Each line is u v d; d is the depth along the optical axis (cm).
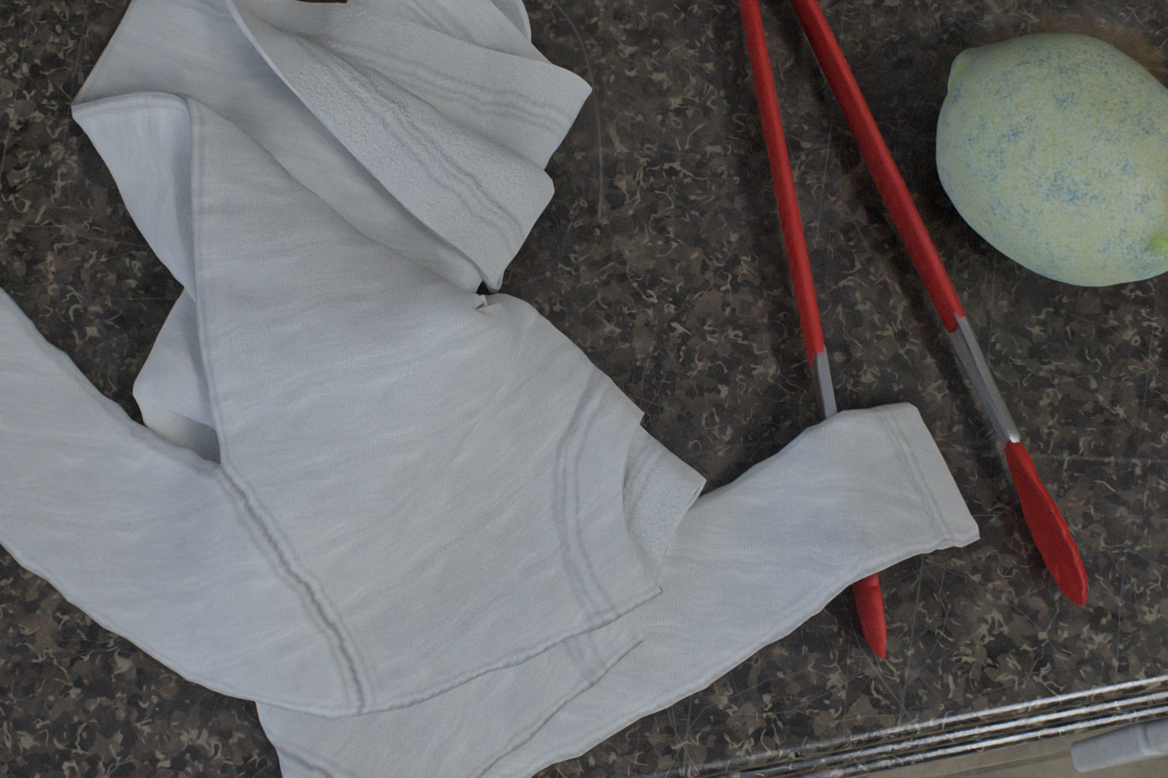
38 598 56.6
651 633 55.8
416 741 54.2
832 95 61.9
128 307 59.5
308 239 55.8
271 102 59.8
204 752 55.2
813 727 55.5
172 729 55.4
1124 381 58.9
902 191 58.2
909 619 56.6
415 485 55.2
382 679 54.3
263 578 53.5
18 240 60.1
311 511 53.4
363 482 53.5
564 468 56.6
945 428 58.4
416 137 57.4
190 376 55.8
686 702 55.7
